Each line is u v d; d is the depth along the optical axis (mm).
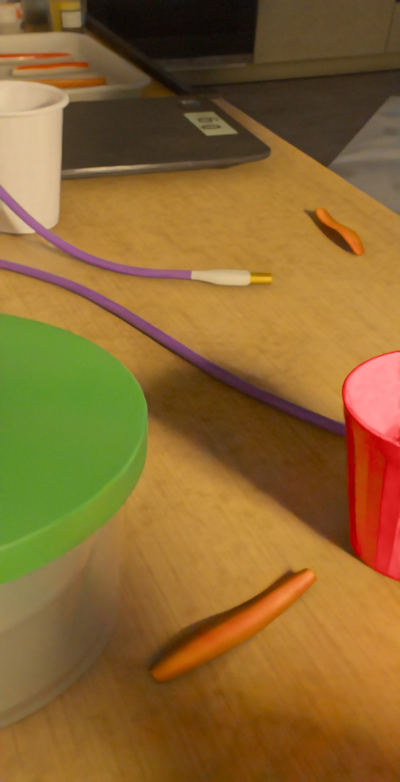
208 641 317
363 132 1124
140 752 289
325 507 385
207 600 340
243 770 285
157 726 297
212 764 286
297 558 359
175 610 336
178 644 317
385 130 1130
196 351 489
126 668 314
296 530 373
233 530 372
